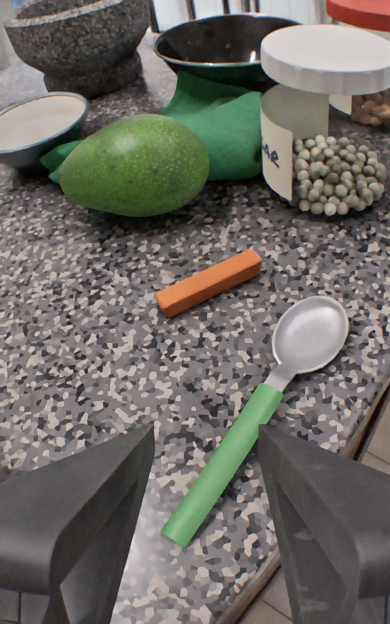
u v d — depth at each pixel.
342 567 0.069
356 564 0.063
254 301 0.273
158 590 0.188
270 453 0.123
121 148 0.284
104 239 0.330
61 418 0.250
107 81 0.468
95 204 0.314
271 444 0.122
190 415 0.237
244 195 0.332
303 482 0.093
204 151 0.299
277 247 0.295
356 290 0.264
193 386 0.247
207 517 0.204
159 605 0.184
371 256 0.277
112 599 0.103
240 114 0.347
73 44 0.413
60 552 0.072
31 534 0.071
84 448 0.237
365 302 0.257
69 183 0.311
